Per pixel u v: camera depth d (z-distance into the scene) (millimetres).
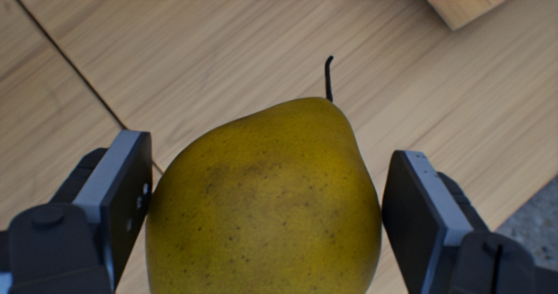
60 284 63
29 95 279
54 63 281
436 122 294
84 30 283
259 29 290
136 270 279
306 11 292
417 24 296
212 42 287
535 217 1205
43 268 72
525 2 301
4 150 277
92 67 282
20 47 280
